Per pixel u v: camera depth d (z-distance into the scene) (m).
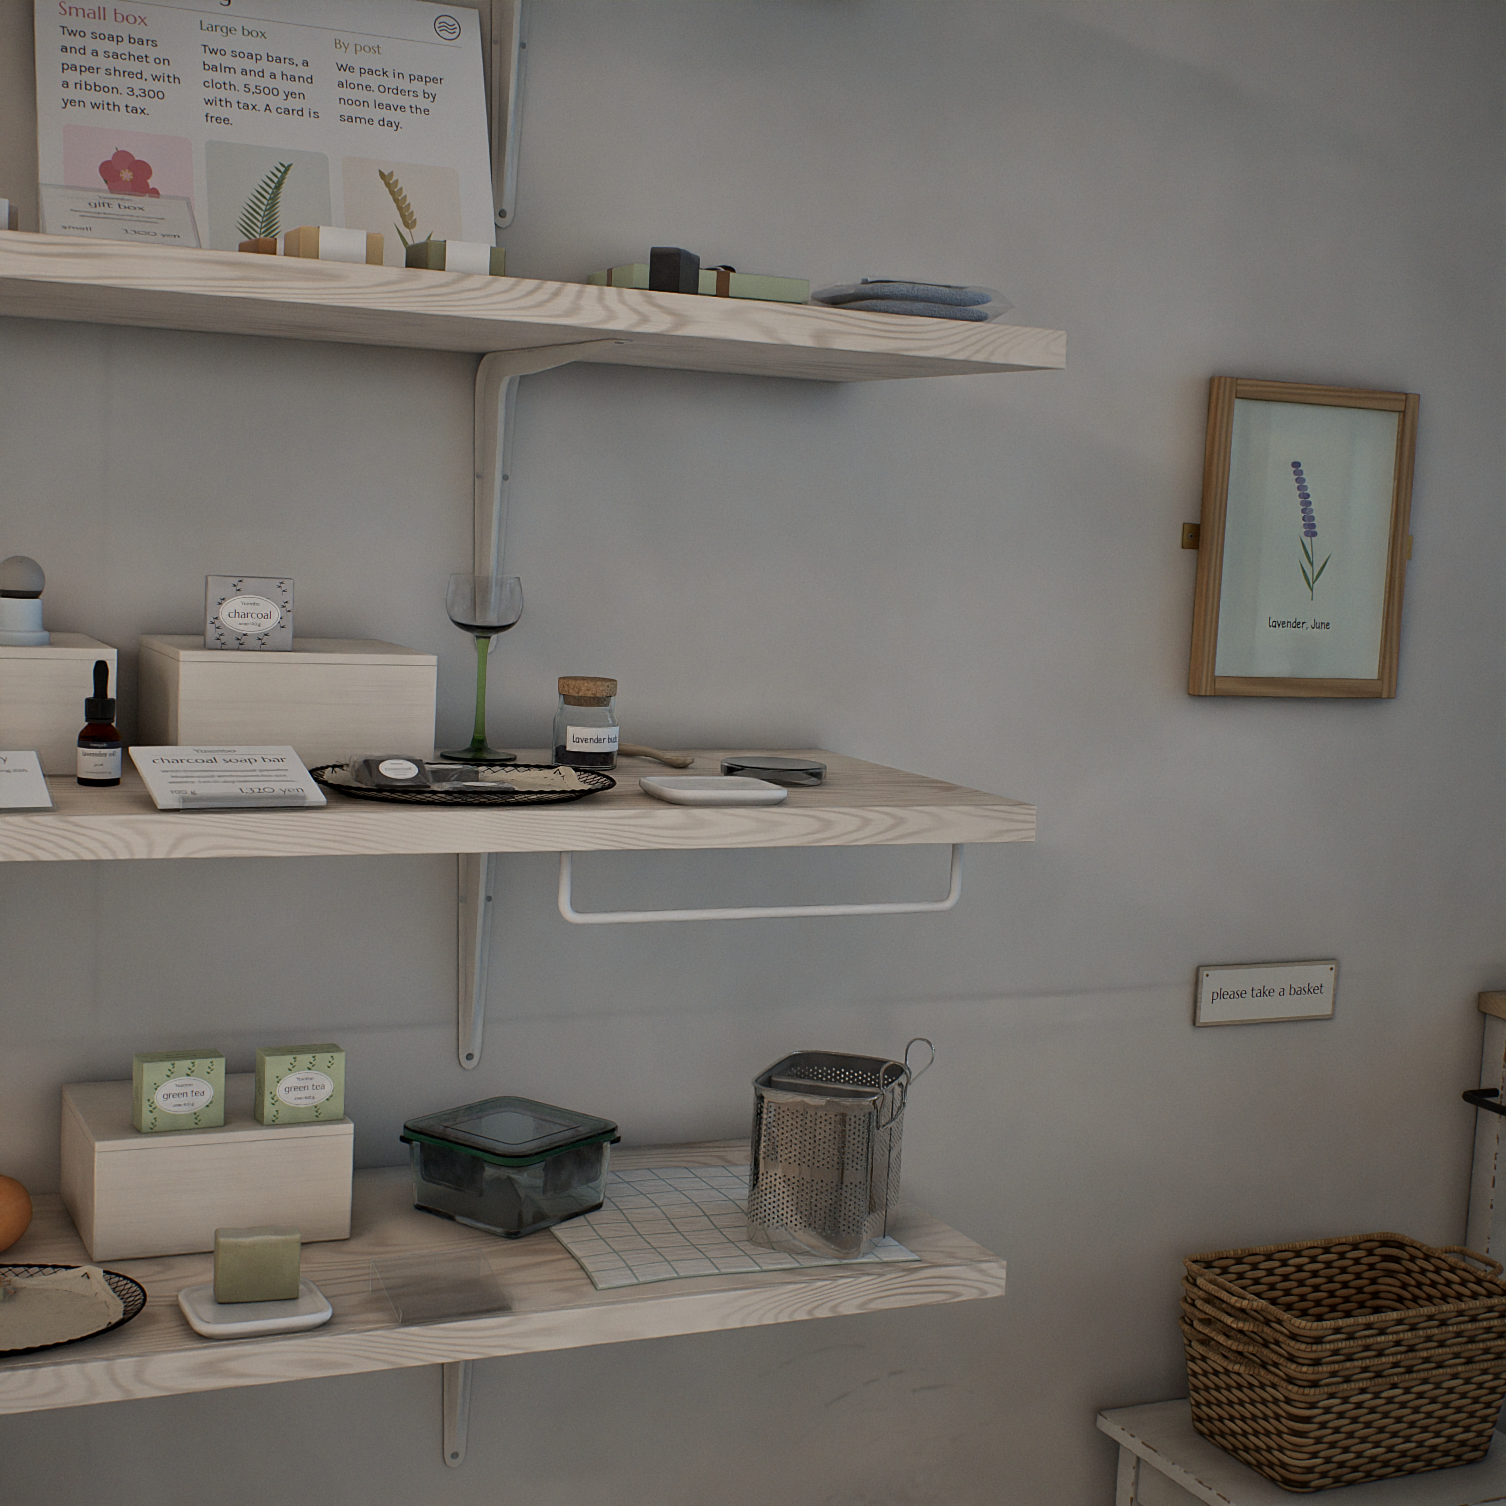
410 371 2.100
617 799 1.850
